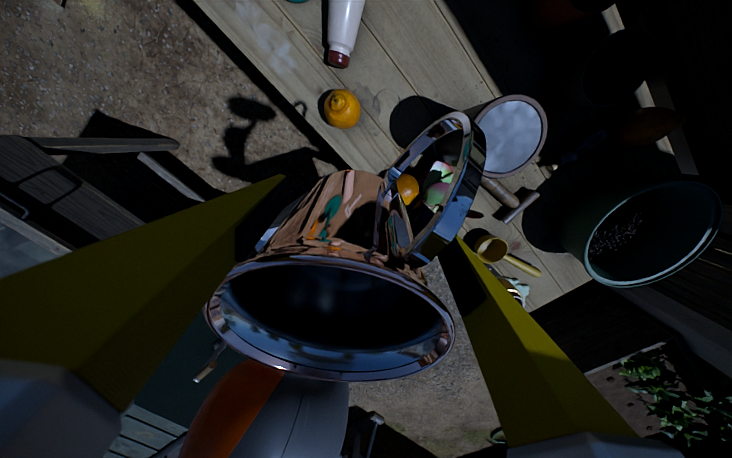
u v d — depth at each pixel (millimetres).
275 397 295
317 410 308
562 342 1418
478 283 63
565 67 340
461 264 71
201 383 778
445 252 82
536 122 250
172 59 1104
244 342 93
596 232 453
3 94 1196
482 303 60
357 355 114
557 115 398
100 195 777
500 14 344
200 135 1248
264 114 1194
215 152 1284
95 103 1199
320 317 127
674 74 378
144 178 1133
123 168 1341
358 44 365
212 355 790
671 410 1365
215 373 827
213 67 1112
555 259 519
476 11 343
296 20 355
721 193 427
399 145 427
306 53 373
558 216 471
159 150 1173
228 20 358
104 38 1078
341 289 146
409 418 2347
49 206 654
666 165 426
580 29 348
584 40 353
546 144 418
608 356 1227
